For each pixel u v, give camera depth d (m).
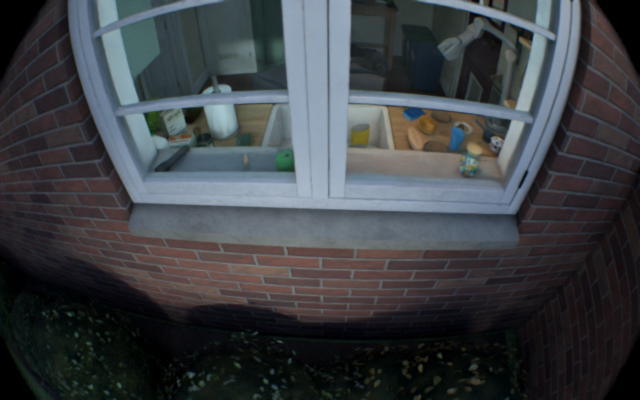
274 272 1.245
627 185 0.745
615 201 0.822
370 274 1.219
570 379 0.974
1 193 1.004
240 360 1.196
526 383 1.434
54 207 1.041
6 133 0.688
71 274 1.591
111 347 1.100
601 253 0.994
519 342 1.684
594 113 0.582
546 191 0.831
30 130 0.708
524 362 1.547
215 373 1.121
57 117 0.688
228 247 1.133
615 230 0.888
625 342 0.568
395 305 1.432
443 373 1.108
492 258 1.117
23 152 0.784
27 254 1.553
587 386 0.769
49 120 0.691
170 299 1.581
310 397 1.138
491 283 1.271
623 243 0.809
